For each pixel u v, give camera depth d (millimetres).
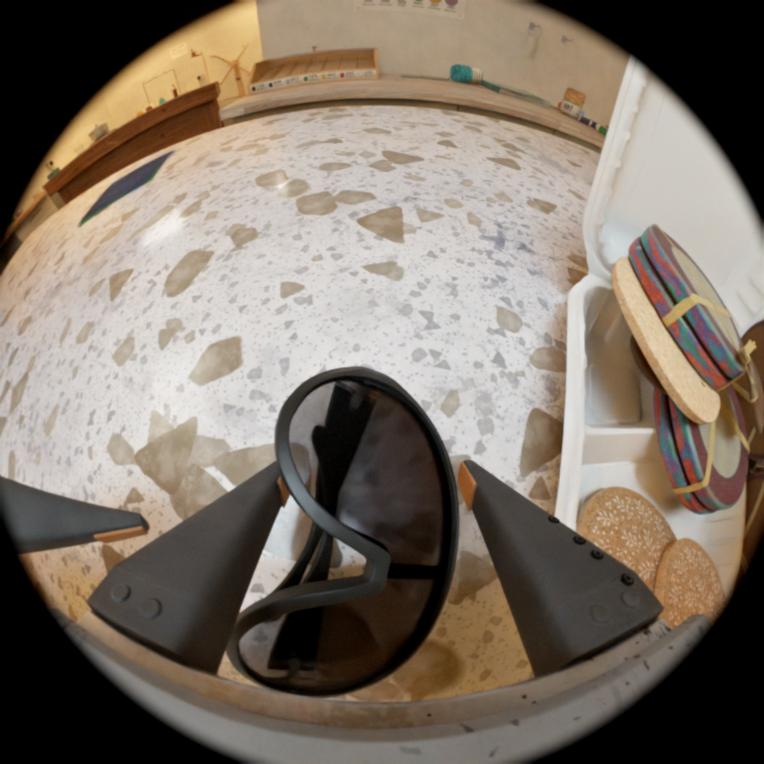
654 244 84
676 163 74
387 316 154
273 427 126
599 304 137
